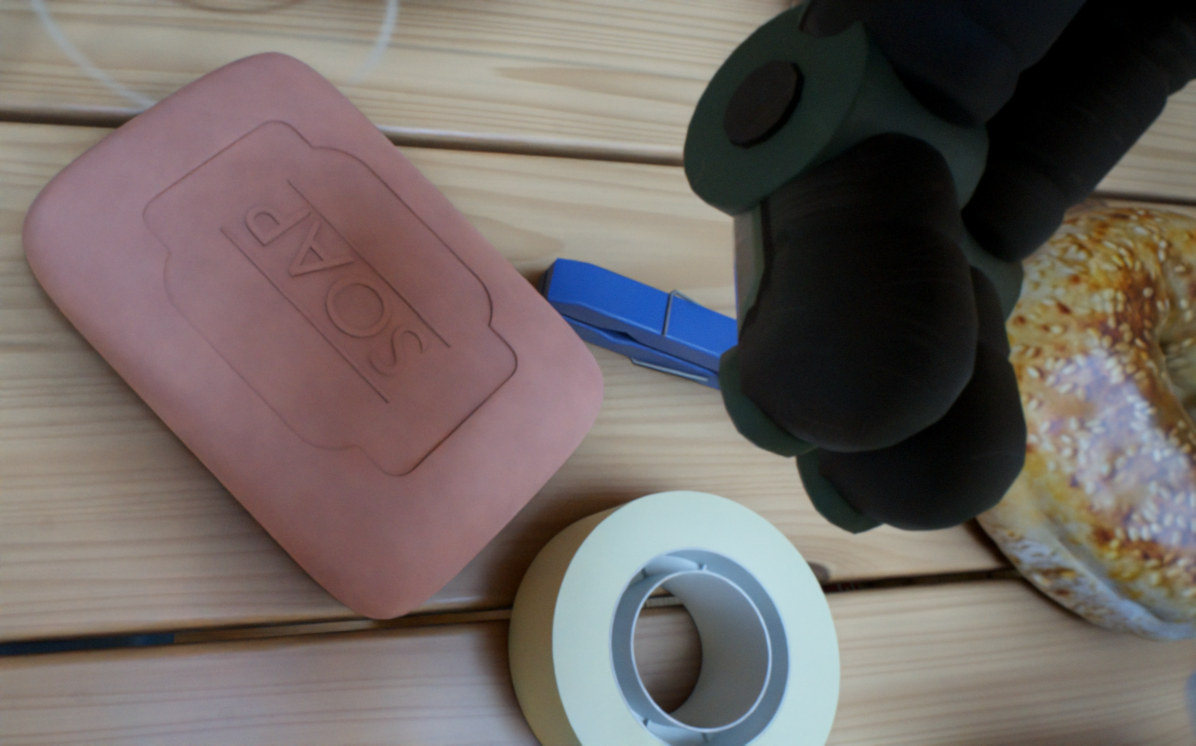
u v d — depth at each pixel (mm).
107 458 136
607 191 172
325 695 135
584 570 130
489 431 121
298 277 121
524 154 175
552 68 177
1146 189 213
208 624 134
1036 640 170
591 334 158
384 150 132
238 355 117
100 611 130
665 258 171
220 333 117
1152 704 173
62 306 124
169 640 507
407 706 137
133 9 157
